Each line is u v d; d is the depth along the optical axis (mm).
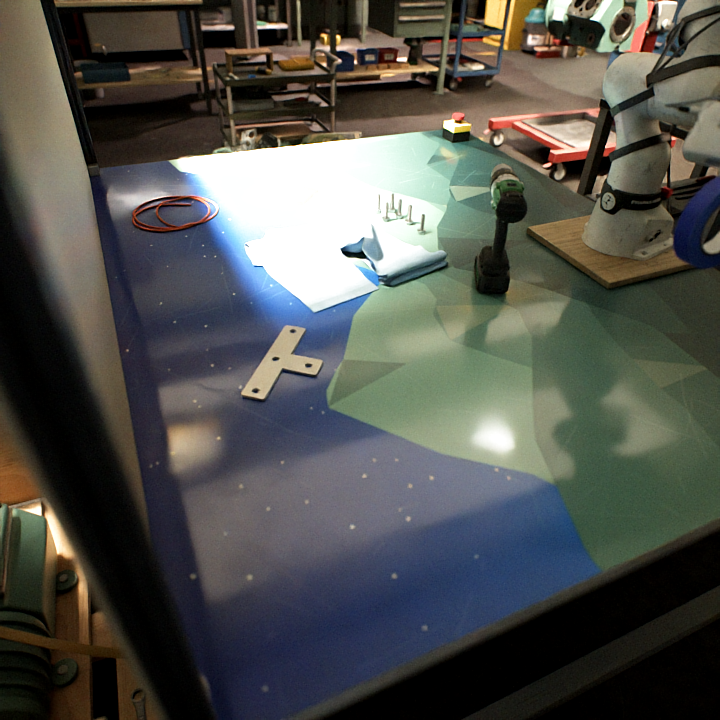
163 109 4712
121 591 328
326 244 1238
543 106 5105
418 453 812
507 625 645
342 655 590
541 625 1381
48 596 1138
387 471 784
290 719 547
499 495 757
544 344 1026
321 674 575
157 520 712
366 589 648
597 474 790
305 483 764
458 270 1228
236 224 1375
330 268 1211
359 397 901
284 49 6806
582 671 1088
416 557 681
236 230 1350
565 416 880
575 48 6816
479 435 843
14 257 197
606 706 1243
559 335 1049
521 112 4931
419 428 851
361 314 1085
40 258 206
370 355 987
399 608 631
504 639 1352
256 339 1014
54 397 243
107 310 942
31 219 210
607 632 1372
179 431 833
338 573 662
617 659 1107
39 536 1185
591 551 694
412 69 5243
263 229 1358
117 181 1565
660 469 801
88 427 252
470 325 1066
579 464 804
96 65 4495
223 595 638
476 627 617
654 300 1154
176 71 4720
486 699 1248
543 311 1111
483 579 661
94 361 570
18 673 959
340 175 1644
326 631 609
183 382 918
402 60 5543
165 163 1682
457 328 1058
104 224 1356
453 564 675
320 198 1511
